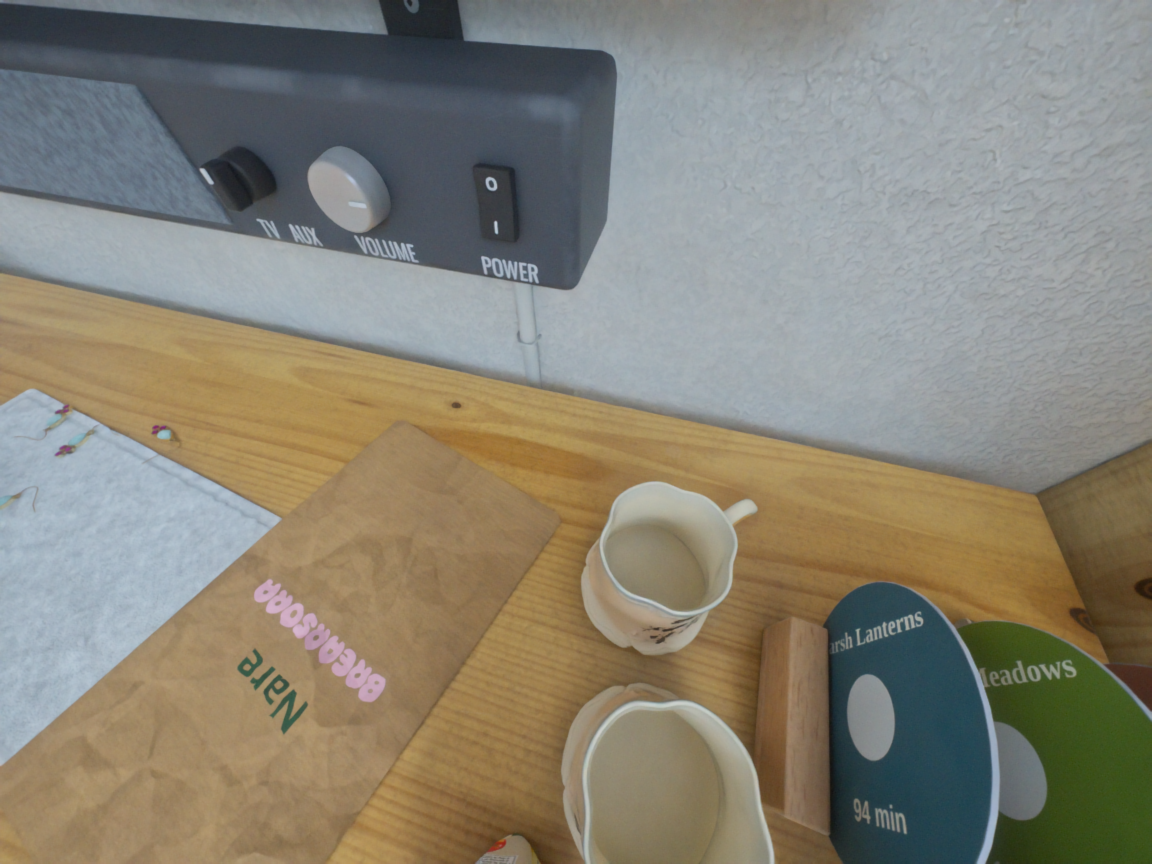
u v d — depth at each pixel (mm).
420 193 193
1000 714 173
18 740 226
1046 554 287
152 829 206
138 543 291
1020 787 158
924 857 133
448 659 248
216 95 183
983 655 188
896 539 294
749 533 297
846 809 173
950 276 242
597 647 253
